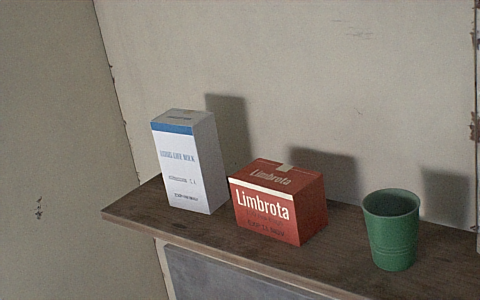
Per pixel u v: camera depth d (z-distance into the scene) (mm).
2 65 1129
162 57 1199
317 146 1052
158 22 1166
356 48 926
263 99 1083
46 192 1240
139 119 1327
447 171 918
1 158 1155
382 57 905
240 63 1081
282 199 930
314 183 947
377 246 851
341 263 897
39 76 1191
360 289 838
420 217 982
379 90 932
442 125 891
